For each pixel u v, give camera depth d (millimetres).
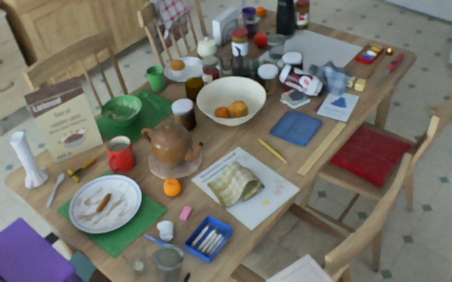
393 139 1867
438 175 2318
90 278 1422
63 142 1508
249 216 1305
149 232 1293
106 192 1405
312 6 3805
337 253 1001
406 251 2008
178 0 2129
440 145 2475
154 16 2084
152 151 1431
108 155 1550
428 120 2633
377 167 1756
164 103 1733
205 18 3805
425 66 3033
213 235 1264
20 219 1259
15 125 2928
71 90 1410
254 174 1343
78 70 3098
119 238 1279
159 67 1790
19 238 1210
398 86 2896
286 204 1328
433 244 2023
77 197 1385
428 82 2900
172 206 1358
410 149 1859
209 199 1366
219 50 1999
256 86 1631
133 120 1616
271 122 1607
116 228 1306
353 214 2181
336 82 1698
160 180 1442
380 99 1663
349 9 3712
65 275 1114
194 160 1431
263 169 1439
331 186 2323
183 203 1363
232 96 1680
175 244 1255
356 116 1593
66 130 1487
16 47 2671
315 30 2058
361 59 1826
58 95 1397
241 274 1498
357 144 1855
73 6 2868
